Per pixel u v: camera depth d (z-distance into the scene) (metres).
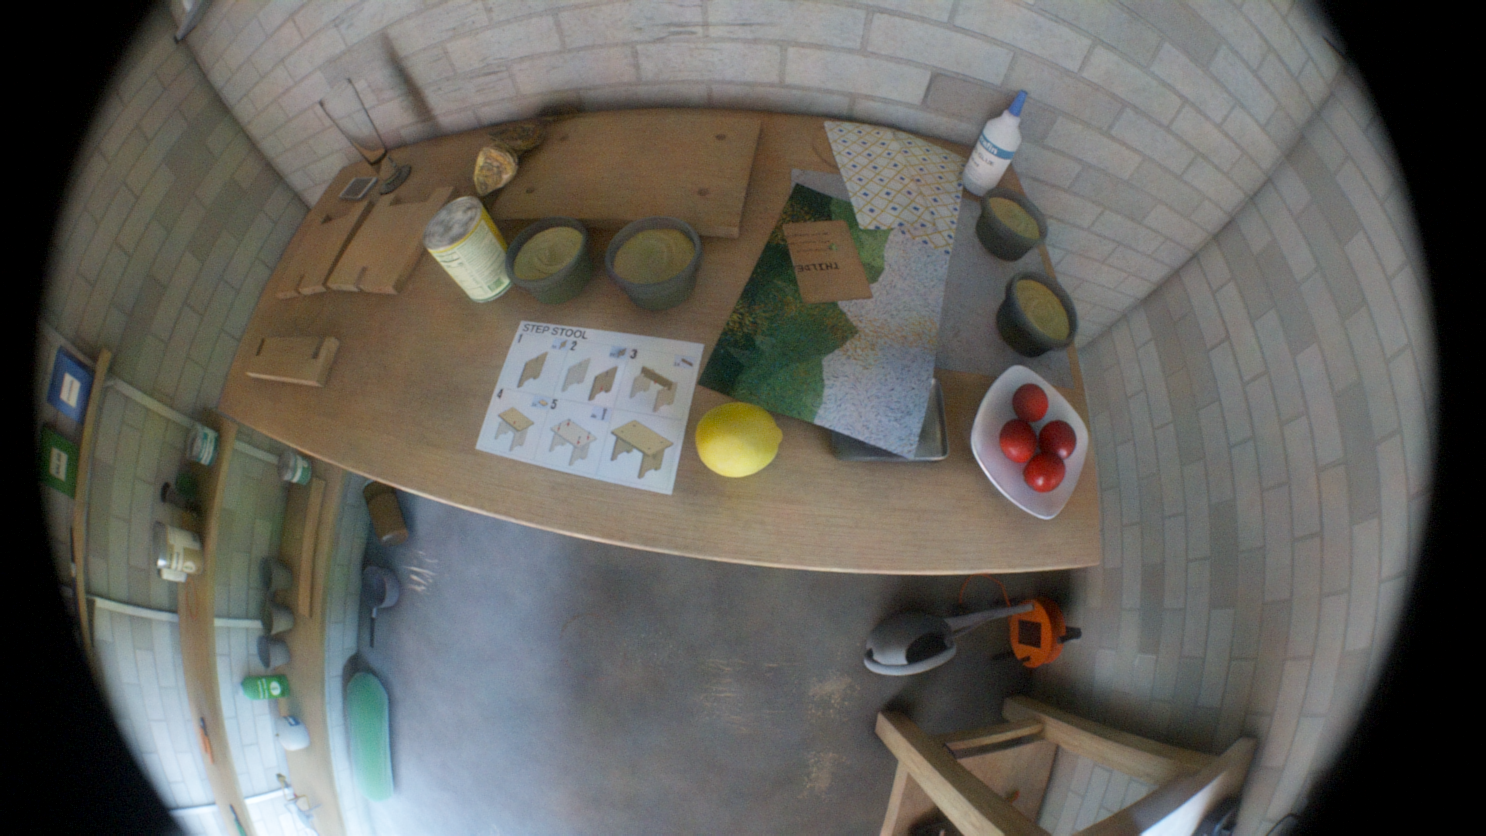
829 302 0.421
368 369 0.403
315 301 0.453
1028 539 0.329
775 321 0.413
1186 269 0.580
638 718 0.951
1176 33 0.198
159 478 0.288
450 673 0.963
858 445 0.364
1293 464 0.268
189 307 0.380
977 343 0.405
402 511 1.156
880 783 0.852
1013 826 0.314
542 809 0.800
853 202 0.476
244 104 0.327
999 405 0.371
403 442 0.369
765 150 0.517
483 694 0.947
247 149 0.430
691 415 0.379
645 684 0.992
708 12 0.418
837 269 0.432
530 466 0.362
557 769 0.868
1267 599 0.257
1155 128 0.364
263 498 0.661
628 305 0.424
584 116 0.567
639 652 1.028
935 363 0.396
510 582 1.090
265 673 0.502
